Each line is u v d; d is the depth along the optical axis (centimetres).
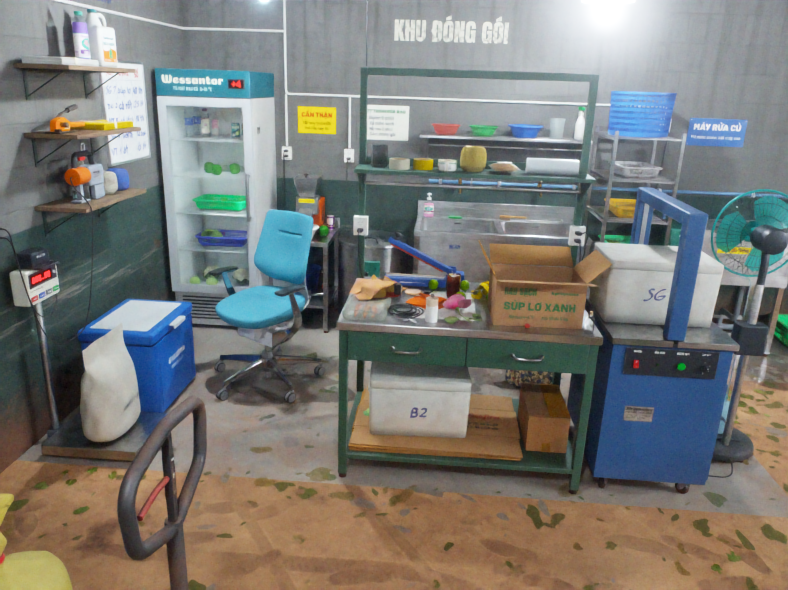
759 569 261.5
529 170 315.5
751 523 289.6
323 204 504.0
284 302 392.7
